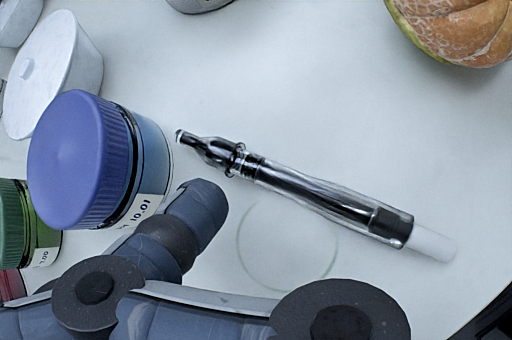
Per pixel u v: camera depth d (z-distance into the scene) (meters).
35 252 0.123
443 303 0.088
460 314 0.084
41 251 0.128
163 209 0.076
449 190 0.093
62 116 0.093
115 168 0.090
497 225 0.084
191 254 0.070
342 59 0.111
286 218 0.111
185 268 0.069
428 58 0.100
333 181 0.107
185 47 0.134
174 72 0.134
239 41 0.126
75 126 0.090
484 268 0.084
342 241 0.104
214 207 0.082
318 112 0.112
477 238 0.087
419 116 0.099
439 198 0.094
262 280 0.111
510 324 0.462
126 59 0.146
